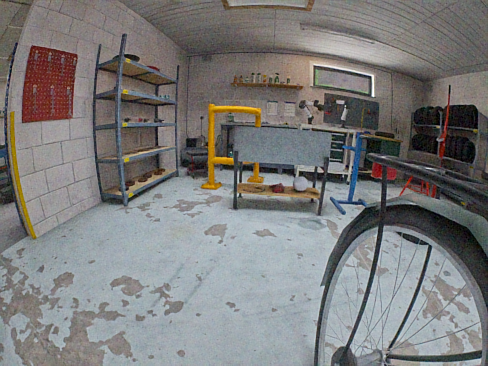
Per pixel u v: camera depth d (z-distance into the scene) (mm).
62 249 893
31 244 803
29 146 821
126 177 2205
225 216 1667
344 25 1852
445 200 2071
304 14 1810
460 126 1705
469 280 82
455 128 1830
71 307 521
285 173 3419
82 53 1113
